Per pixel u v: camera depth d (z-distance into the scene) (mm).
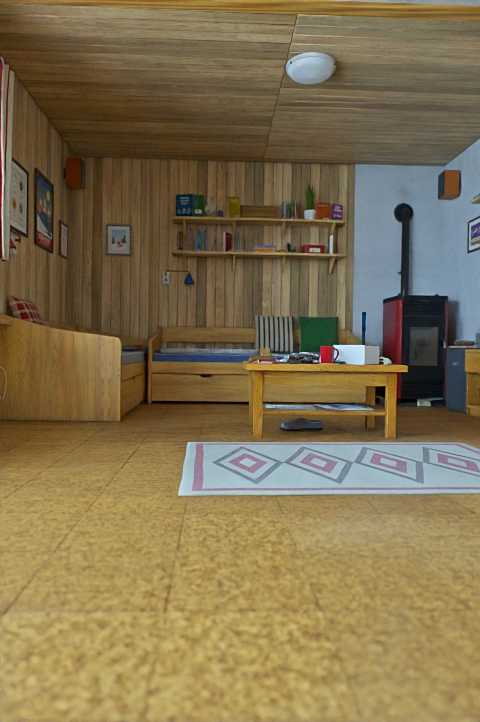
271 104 4256
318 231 5591
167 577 1172
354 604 1061
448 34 3280
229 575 1187
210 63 3654
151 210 5524
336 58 3570
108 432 3124
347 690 794
